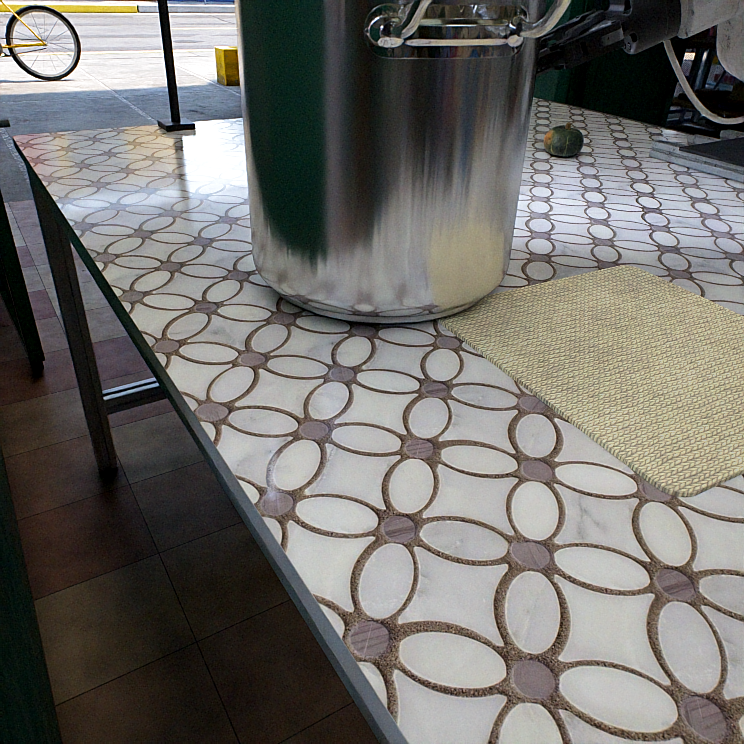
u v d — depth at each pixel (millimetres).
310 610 376
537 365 577
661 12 664
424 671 328
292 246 604
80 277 2598
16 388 1929
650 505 436
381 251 576
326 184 556
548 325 642
